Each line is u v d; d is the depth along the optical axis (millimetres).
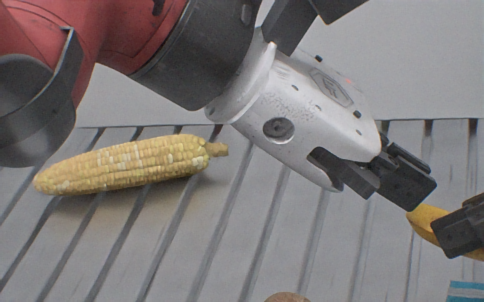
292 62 723
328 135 699
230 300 903
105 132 1211
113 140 1191
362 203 1008
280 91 686
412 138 1104
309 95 701
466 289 864
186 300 913
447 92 1115
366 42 1104
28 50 538
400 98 1129
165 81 680
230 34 677
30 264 993
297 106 689
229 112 700
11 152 570
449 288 868
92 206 1077
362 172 722
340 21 1098
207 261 980
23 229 1050
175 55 666
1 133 548
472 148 1093
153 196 1072
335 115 705
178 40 662
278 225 994
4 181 1141
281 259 946
